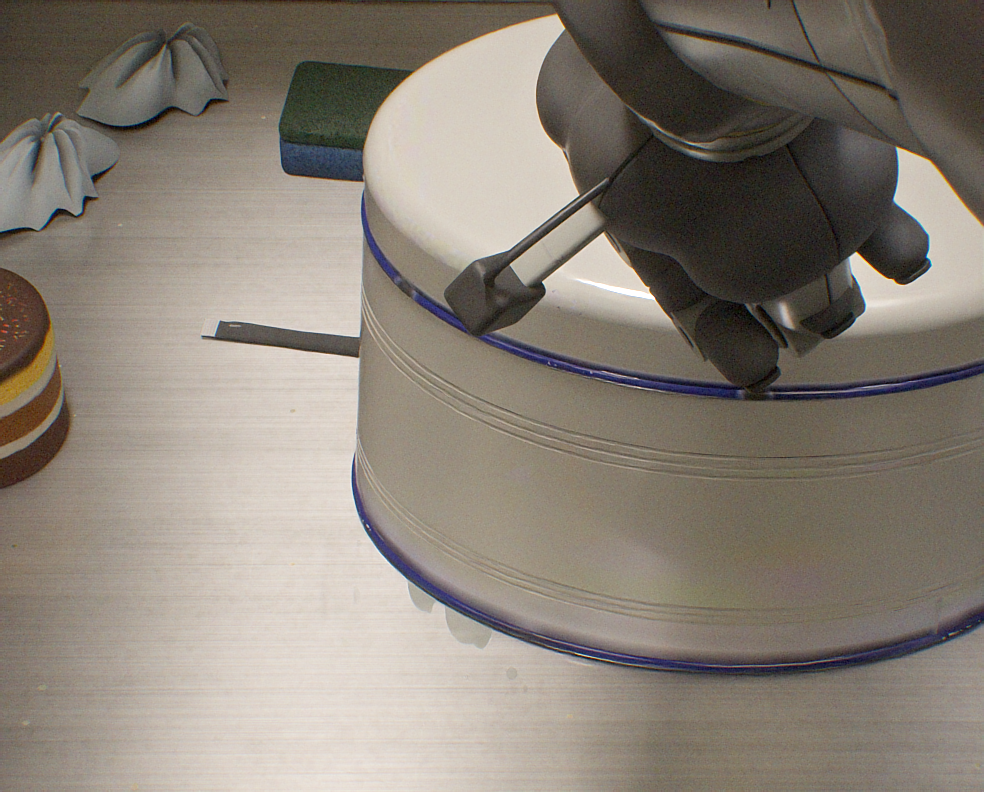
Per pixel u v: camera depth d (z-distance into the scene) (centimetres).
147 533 101.0
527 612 95.7
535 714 94.2
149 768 92.0
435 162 86.5
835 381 83.1
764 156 59.0
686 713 94.4
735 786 91.8
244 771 91.9
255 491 102.9
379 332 91.3
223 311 111.4
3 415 99.4
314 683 95.1
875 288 81.7
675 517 88.8
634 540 90.3
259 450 104.7
